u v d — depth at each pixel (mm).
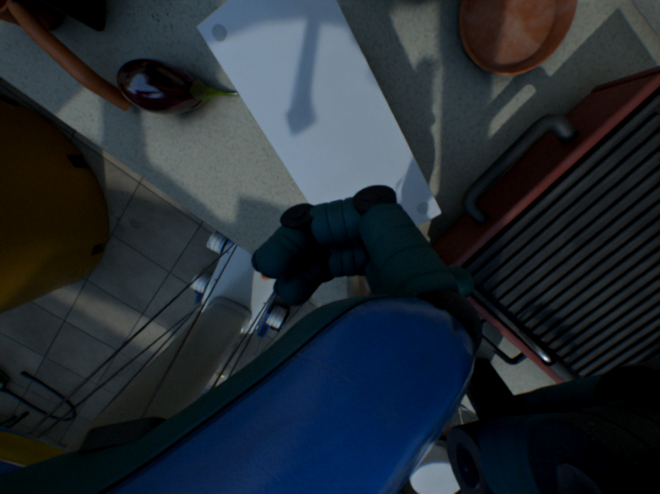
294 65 222
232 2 209
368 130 236
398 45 312
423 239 73
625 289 306
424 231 382
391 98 330
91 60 323
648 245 288
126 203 1249
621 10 298
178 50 318
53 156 1061
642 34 304
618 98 257
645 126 252
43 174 1006
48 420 1701
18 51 322
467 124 337
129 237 1302
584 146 255
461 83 323
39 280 1066
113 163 1193
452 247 318
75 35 315
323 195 255
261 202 373
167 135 348
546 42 300
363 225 87
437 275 62
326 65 221
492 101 328
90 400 1641
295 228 92
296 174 249
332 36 215
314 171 248
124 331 1475
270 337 1469
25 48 321
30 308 1441
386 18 304
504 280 306
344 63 221
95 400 1640
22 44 319
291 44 217
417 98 329
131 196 1238
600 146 253
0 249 881
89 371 1569
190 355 737
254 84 227
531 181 279
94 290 1398
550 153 286
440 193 365
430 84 324
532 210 271
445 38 309
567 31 288
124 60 322
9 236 898
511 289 310
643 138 259
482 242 287
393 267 68
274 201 373
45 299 1421
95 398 1635
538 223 283
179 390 644
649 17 308
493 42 304
